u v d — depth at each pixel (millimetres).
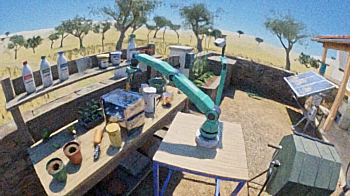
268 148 2017
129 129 908
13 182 565
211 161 809
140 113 1054
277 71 3833
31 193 728
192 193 1378
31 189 727
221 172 732
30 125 679
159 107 1314
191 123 1158
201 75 3858
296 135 826
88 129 934
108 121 1031
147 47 1645
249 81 4440
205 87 2934
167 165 793
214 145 919
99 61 1040
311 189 543
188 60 2805
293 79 3171
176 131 1055
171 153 856
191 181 1526
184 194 1365
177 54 2820
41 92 621
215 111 843
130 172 1215
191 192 1390
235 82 4707
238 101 3583
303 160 642
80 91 1321
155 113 1218
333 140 1988
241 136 1029
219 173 726
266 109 3276
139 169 1265
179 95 1575
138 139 952
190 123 1157
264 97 3994
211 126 872
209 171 740
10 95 490
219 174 720
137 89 1457
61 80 784
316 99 1936
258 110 3195
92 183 677
